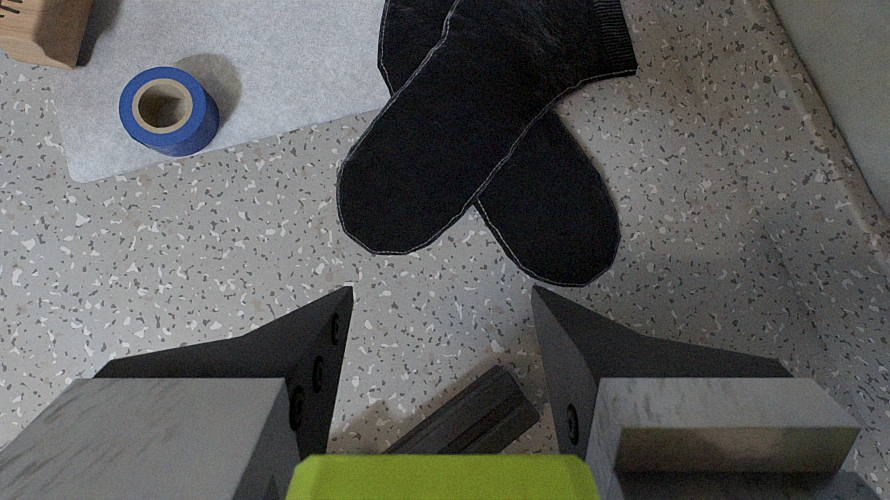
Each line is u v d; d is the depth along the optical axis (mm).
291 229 270
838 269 255
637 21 305
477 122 271
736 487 74
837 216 243
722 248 289
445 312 271
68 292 257
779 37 243
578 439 95
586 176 280
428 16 282
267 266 267
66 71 268
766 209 285
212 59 276
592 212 277
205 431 72
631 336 102
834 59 231
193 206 268
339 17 285
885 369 253
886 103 218
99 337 255
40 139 267
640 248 285
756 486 74
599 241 275
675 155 295
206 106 253
